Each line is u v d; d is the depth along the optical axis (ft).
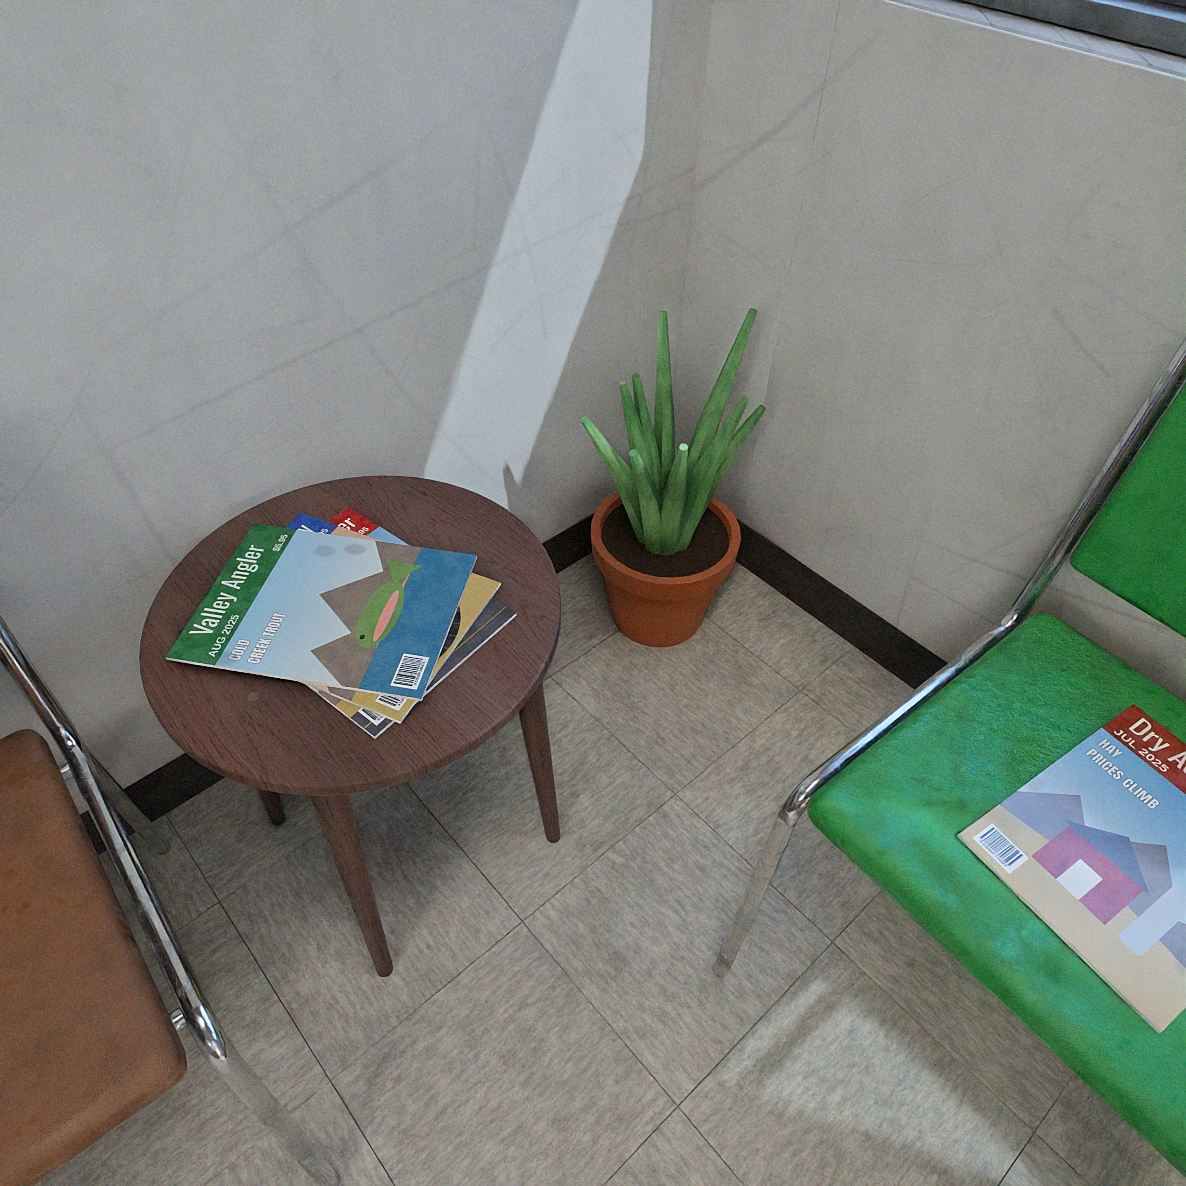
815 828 4.415
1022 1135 3.514
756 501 5.271
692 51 3.963
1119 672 3.155
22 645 3.384
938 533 4.354
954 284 3.666
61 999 2.357
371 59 3.030
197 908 4.099
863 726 4.835
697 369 5.105
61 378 2.934
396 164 3.309
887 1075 3.656
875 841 2.701
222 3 2.643
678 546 4.800
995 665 3.170
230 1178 3.384
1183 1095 2.233
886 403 4.215
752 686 5.012
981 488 4.042
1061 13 3.096
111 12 2.476
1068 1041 2.340
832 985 3.899
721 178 4.313
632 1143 3.479
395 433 4.049
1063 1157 3.465
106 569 3.443
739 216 4.341
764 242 4.302
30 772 2.825
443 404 4.147
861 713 4.894
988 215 3.424
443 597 3.169
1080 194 3.144
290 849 4.304
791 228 4.144
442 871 4.237
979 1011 3.832
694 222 4.581
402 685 2.901
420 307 3.748
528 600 3.224
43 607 3.354
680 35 3.867
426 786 4.550
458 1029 3.756
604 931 4.049
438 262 3.682
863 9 3.406
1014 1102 3.594
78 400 3.011
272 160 2.997
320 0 2.819
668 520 4.526
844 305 4.127
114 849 2.788
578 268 4.241
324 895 4.149
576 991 3.868
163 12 2.557
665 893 4.176
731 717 4.865
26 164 2.540
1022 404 3.694
